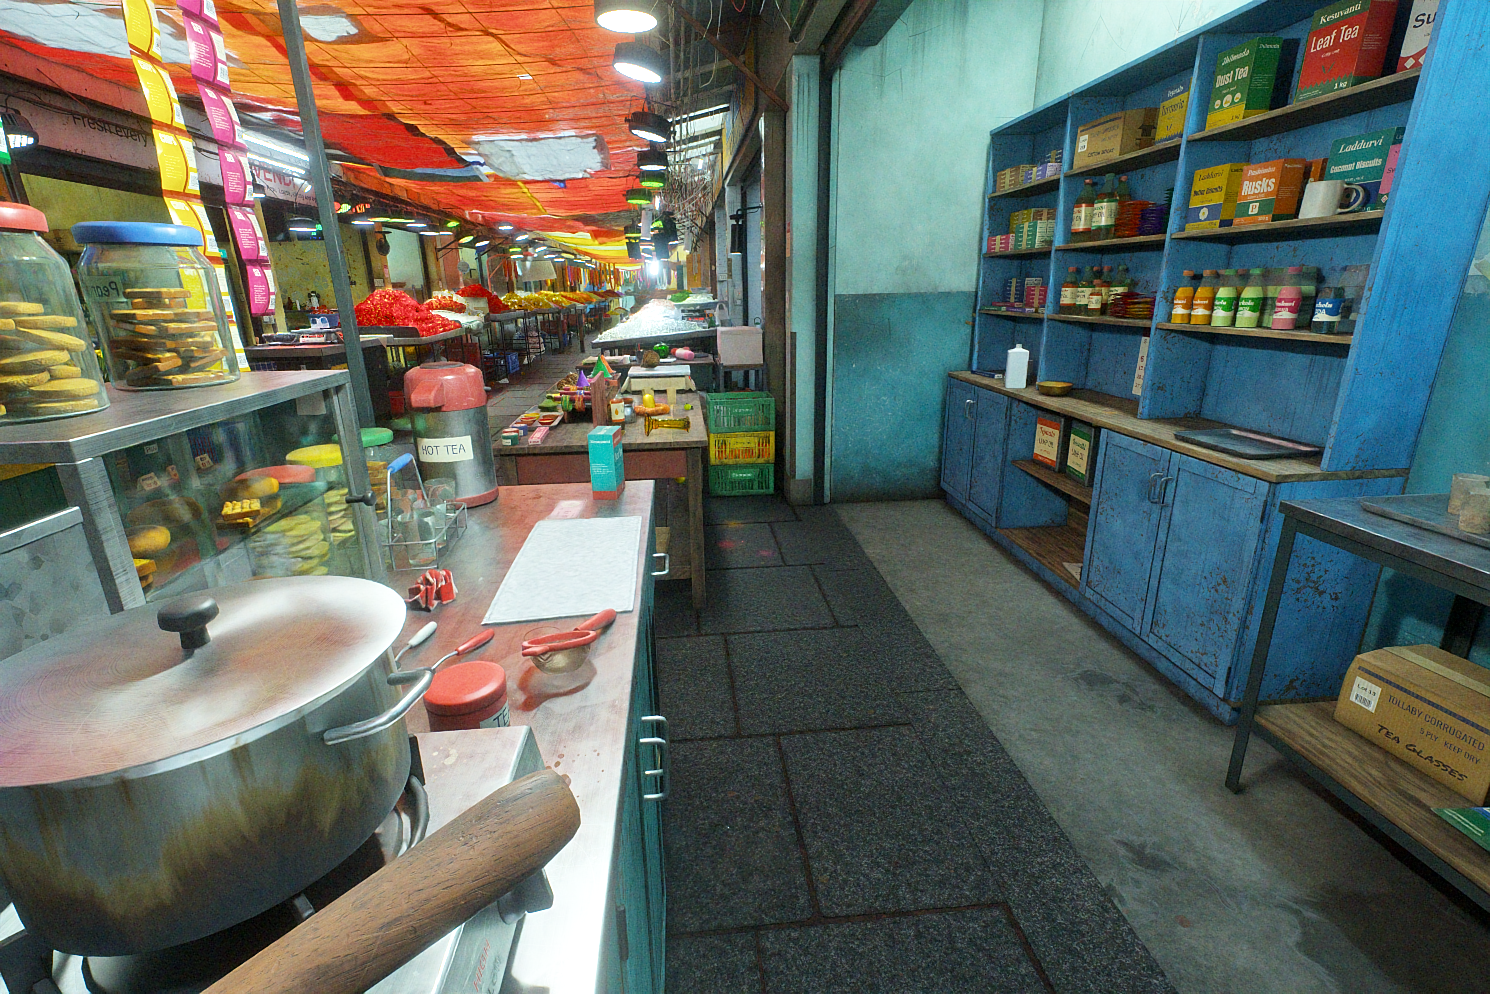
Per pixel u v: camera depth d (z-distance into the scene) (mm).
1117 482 2462
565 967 476
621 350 8199
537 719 746
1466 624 1718
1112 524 2502
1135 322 2539
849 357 3928
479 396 1436
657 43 4212
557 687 804
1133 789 1814
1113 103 2898
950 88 3568
